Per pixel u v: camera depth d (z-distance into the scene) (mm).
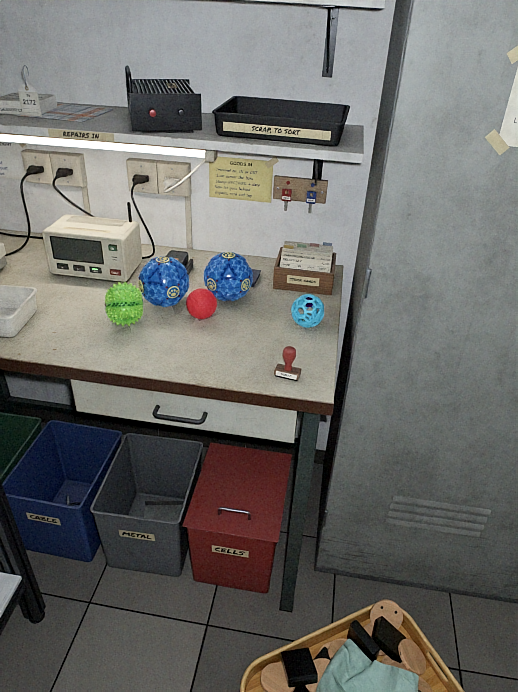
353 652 1312
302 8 1171
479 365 1079
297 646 1356
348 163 1343
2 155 1476
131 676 1327
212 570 1493
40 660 1347
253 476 1529
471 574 1455
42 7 1251
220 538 1395
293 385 1039
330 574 1585
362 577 1573
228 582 1516
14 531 1233
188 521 1393
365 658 1314
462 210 912
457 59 789
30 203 1549
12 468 1552
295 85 1262
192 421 1055
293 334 1188
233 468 1551
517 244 929
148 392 1073
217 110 1124
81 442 1715
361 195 1383
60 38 1284
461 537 1377
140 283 1210
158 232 1536
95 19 1249
